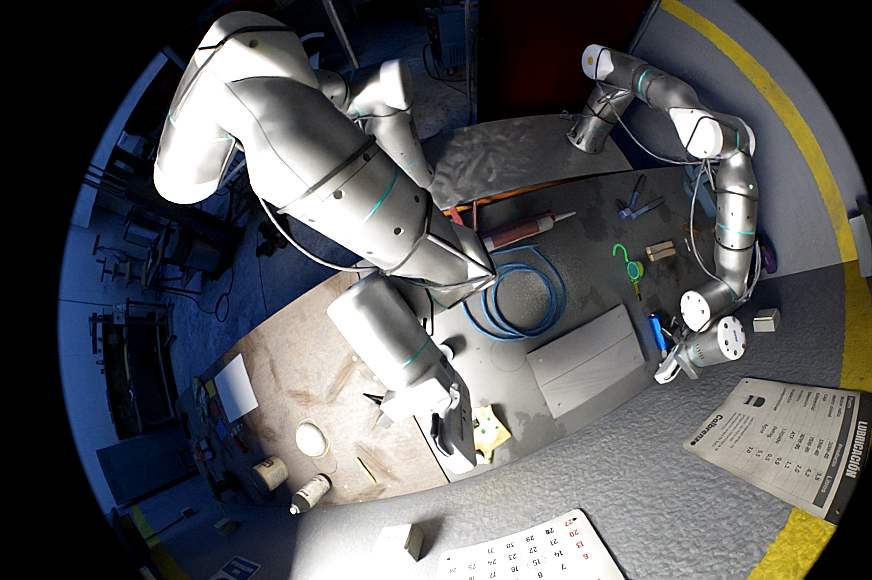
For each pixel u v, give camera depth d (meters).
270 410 0.617
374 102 0.301
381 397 0.383
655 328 0.596
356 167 0.146
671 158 0.927
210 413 0.612
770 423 0.169
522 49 0.613
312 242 1.555
